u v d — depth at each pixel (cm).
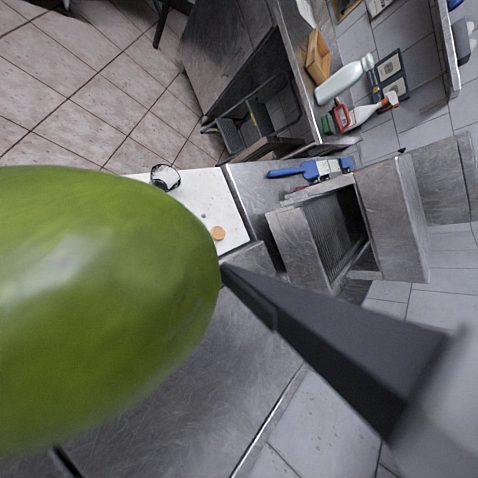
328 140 94.5
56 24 98.9
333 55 107.6
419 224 45.8
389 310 63.4
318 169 81.8
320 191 50.2
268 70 112.2
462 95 84.1
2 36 85.4
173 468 27.1
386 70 93.2
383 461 31.4
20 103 86.2
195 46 118.3
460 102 85.2
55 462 20.0
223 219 44.4
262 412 39.0
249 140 174.1
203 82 125.6
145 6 133.7
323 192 49.9
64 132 95.1
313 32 92.0
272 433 40.2
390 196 40.1
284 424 41.1
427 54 86.2
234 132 144.1
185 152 139.1
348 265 54.9
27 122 86.9
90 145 101.5
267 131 134.4
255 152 123.8
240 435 34.9
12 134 83.3
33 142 87.3
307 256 41.5
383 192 40.7
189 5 150.5
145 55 128.8
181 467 27.8
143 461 24.9
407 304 63.6
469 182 60.9
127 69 119.7
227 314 36.6
